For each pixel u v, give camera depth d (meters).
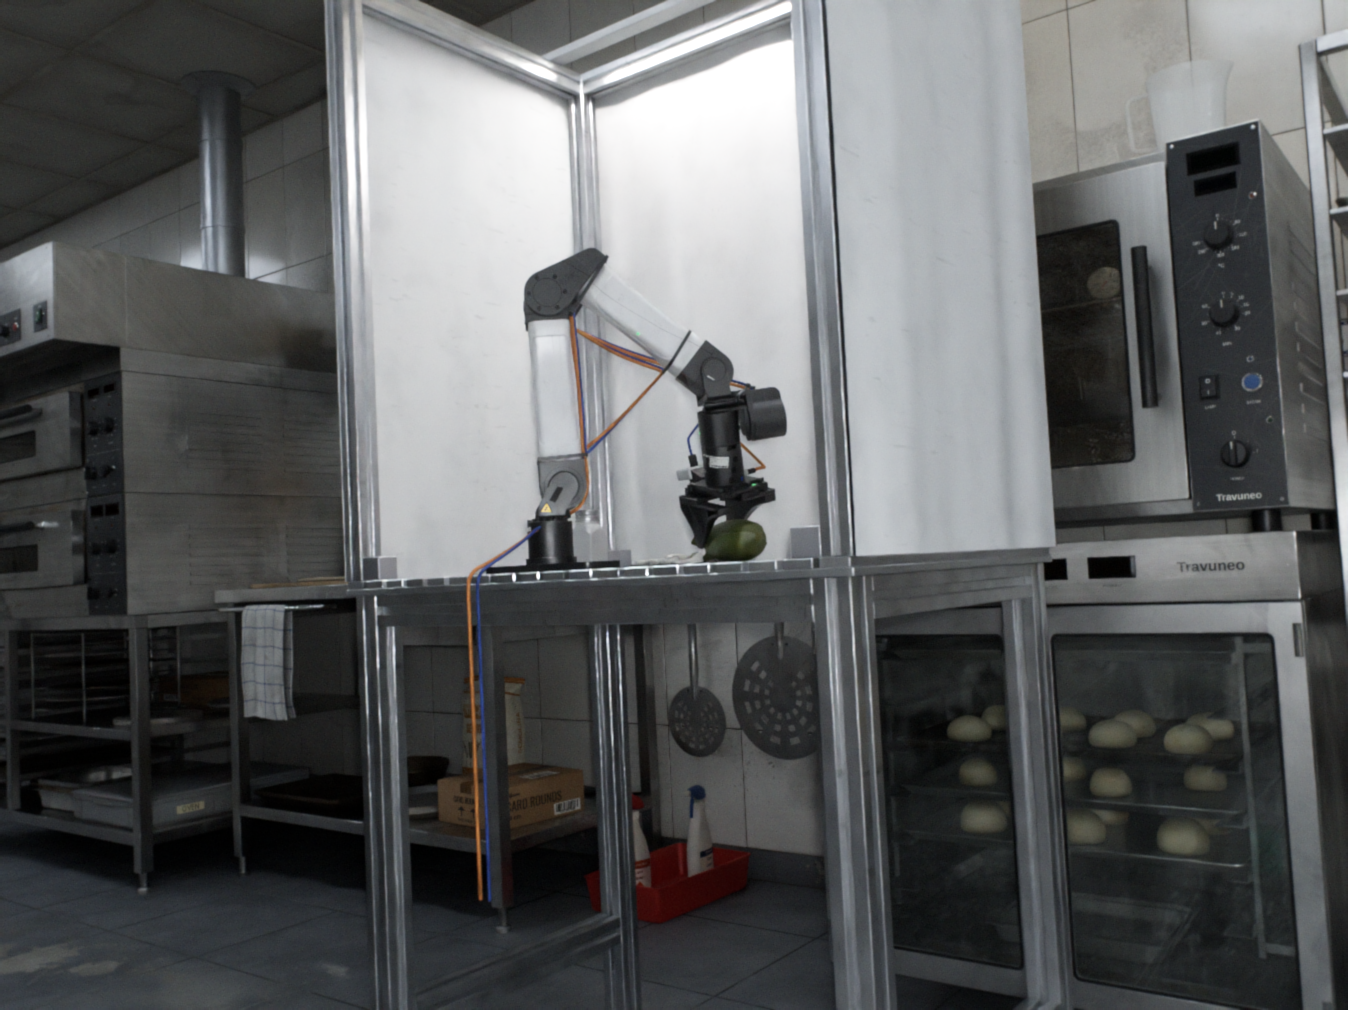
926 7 1.481
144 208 5.186
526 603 1.570
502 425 2.088
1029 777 1.673
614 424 1.587
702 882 2.930
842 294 1.247
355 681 4.225
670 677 3.346
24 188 5.193
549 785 3.048
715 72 2.113
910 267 1.378
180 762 4.721
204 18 3.732
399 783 1.766
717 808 3.239
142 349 3.428
